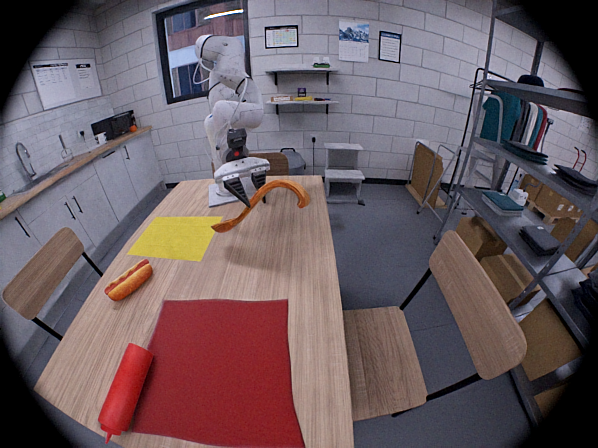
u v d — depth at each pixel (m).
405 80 1.753
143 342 0.339
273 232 0.636
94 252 1.423
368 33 1.488
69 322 0.947
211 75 0.609
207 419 0.239
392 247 1.625
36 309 0.367
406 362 0.544
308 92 1.923
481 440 0.472
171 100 1.980
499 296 0.303
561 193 0.486
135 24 1.298
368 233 1.775
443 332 0.999
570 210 1.601
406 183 2.497
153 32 1.404
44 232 0.876
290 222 0.673
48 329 0.394
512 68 1.378
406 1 1.220
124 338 0.337
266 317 0.411
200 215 0.718
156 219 0.706
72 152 1.406
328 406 0.267
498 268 0.988
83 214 1.256
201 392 0.277
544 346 0.519
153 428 0.207
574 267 0.582
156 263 0.528
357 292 1.306
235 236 0.623
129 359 0.258
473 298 0.375
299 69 1.562
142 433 0.195
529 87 0.540
